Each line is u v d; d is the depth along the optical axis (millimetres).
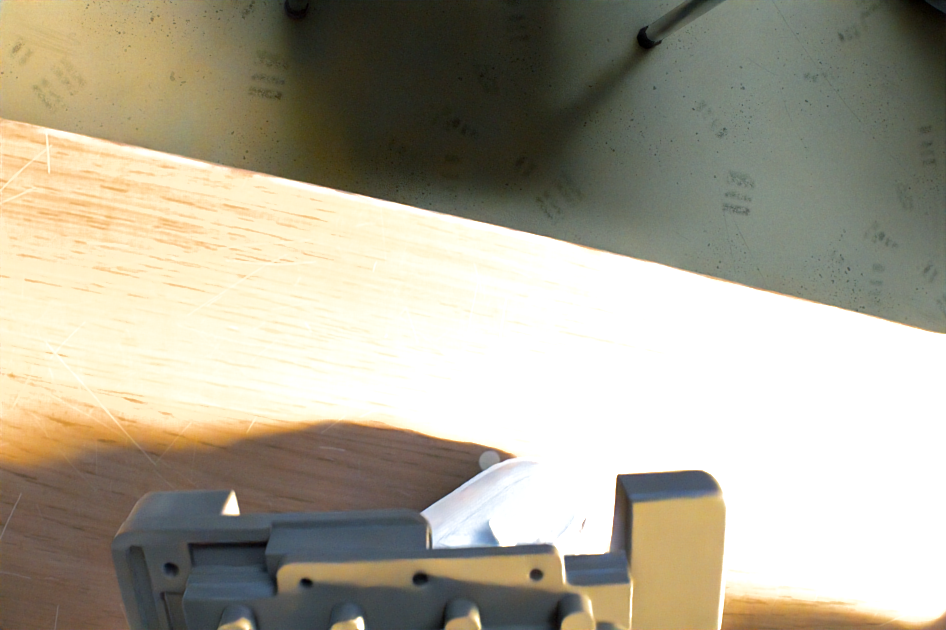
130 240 325
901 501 394
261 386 339
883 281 1197
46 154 317
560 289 356
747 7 1125
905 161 1186
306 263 338
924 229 1201
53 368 324
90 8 986
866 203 1181
